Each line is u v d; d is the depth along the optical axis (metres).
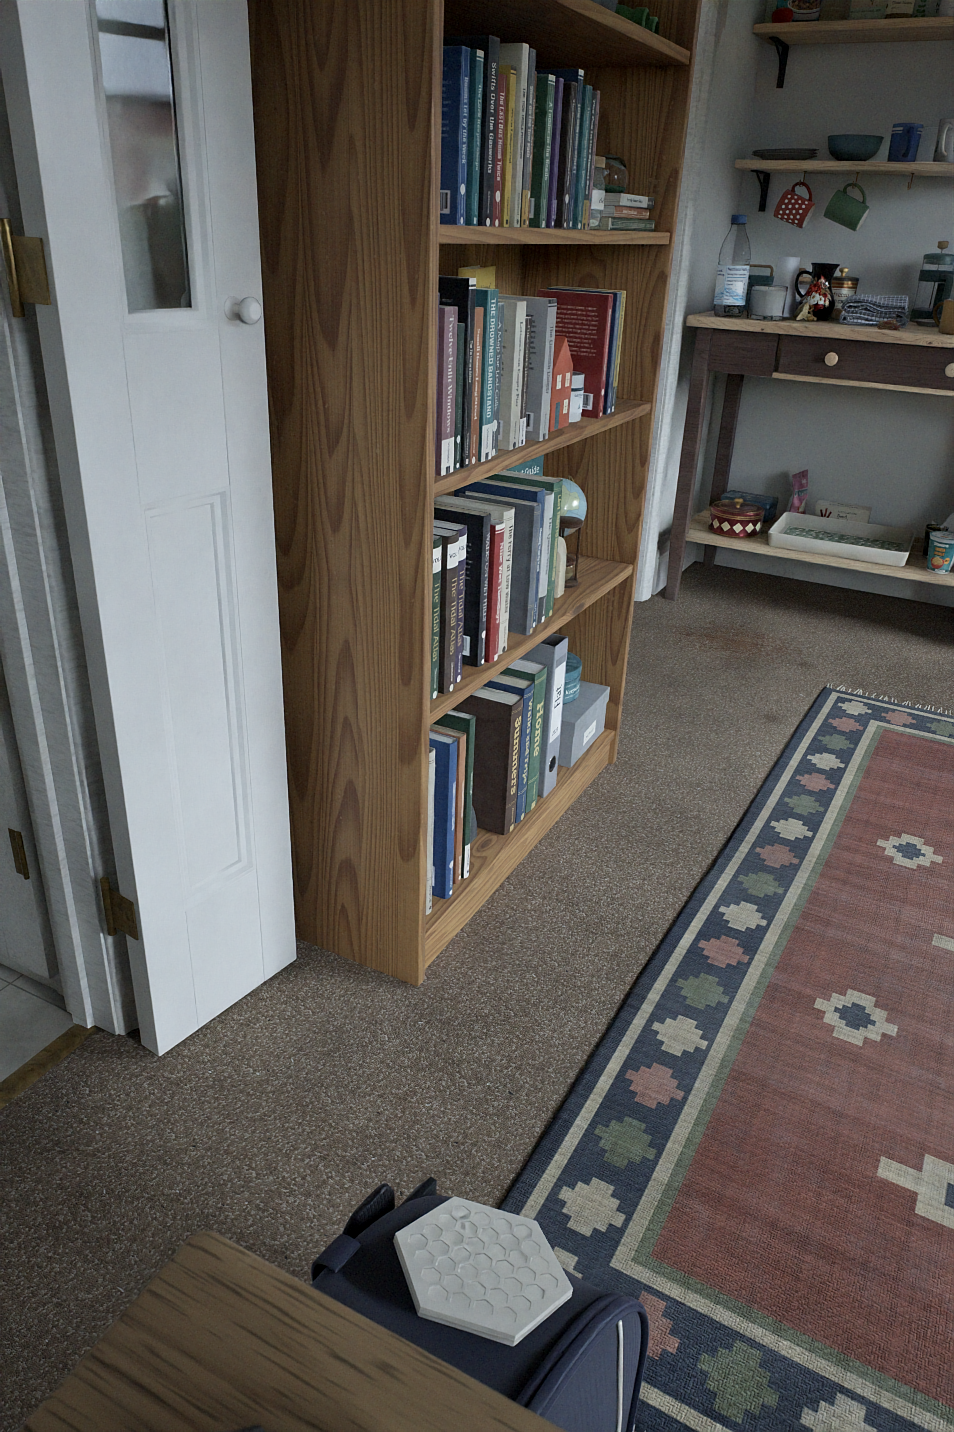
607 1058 1.459
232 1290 0.315
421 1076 1.422
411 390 1.197
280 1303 0.312
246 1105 1.364
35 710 1.249
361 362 1.214
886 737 2.434
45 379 1.081
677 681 2.699
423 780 1.426
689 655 2.866
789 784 2.207
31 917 1.453
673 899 1.821
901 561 2.960
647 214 1.782
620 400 1.923
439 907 1.633
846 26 2.714
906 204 2.991
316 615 1.397
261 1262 0.324
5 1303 1.106
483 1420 0.284
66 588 1.180
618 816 2.070
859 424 3.276
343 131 1.116
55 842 1.332
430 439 1.219
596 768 2.202
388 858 1.510
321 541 1.344
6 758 1.331
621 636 2.136
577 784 2.108
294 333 1.243
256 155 1.176
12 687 1.248
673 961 1.659
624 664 2.160
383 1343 0.302
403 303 1.160
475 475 1.354
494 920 1.746
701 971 1.640
